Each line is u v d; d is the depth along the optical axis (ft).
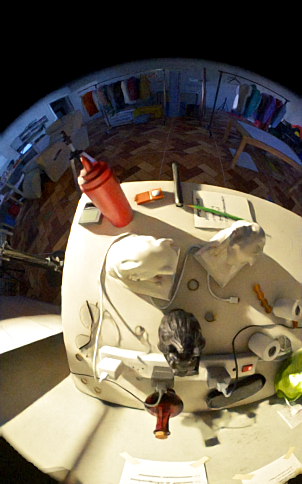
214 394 0.889
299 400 0.627
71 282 0.991
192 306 0.986
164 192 1.015
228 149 3.640
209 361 0.868
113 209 0.735
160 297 0.903
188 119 3.752
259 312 0.984
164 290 0.866
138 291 0.904
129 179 3.560
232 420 0.771
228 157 3.615
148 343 0.977
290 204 3.559
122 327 0.980
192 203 1.011
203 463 0.268
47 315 2.061
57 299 3.435
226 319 0.983
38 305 2.596
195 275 0.993
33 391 0.518
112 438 0.488
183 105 2.618
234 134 3.721
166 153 3.607
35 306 2.403
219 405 0.859
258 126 2.001
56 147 1.771
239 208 0.999
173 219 1.006
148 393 0.961
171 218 1.007
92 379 0.962
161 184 1.018
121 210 0.793
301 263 0.998
